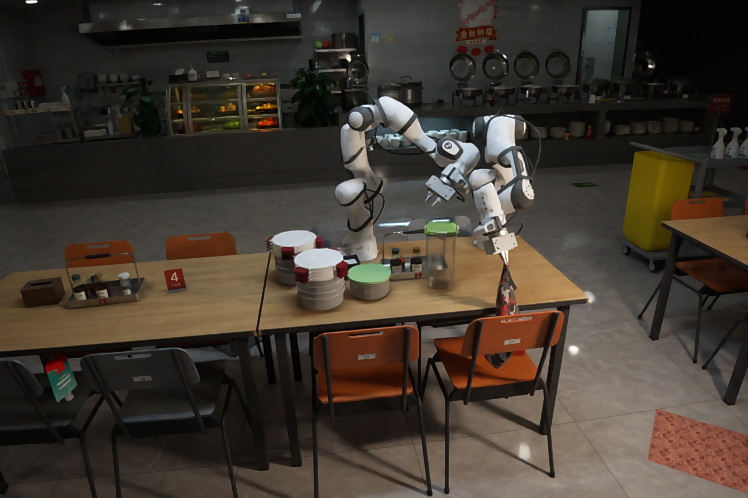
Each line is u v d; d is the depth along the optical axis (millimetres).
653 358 2700
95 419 2388
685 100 6956
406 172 6776
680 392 2419
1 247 4758
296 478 2026
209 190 6503
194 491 1971
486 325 1659
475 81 8243
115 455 1770
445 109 6507
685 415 2263
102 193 6351
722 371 2554
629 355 2739
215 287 2078
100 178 6276
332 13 9143
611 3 8007
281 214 5407
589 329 3012
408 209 5413
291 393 1930
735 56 7958
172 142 6222
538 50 8168
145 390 1907
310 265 1800
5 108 7742
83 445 1762
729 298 3291
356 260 2176
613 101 6921
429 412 2379
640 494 1869
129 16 8243
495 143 1851
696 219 2663
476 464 2062
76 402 1840
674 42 9362
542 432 2197
